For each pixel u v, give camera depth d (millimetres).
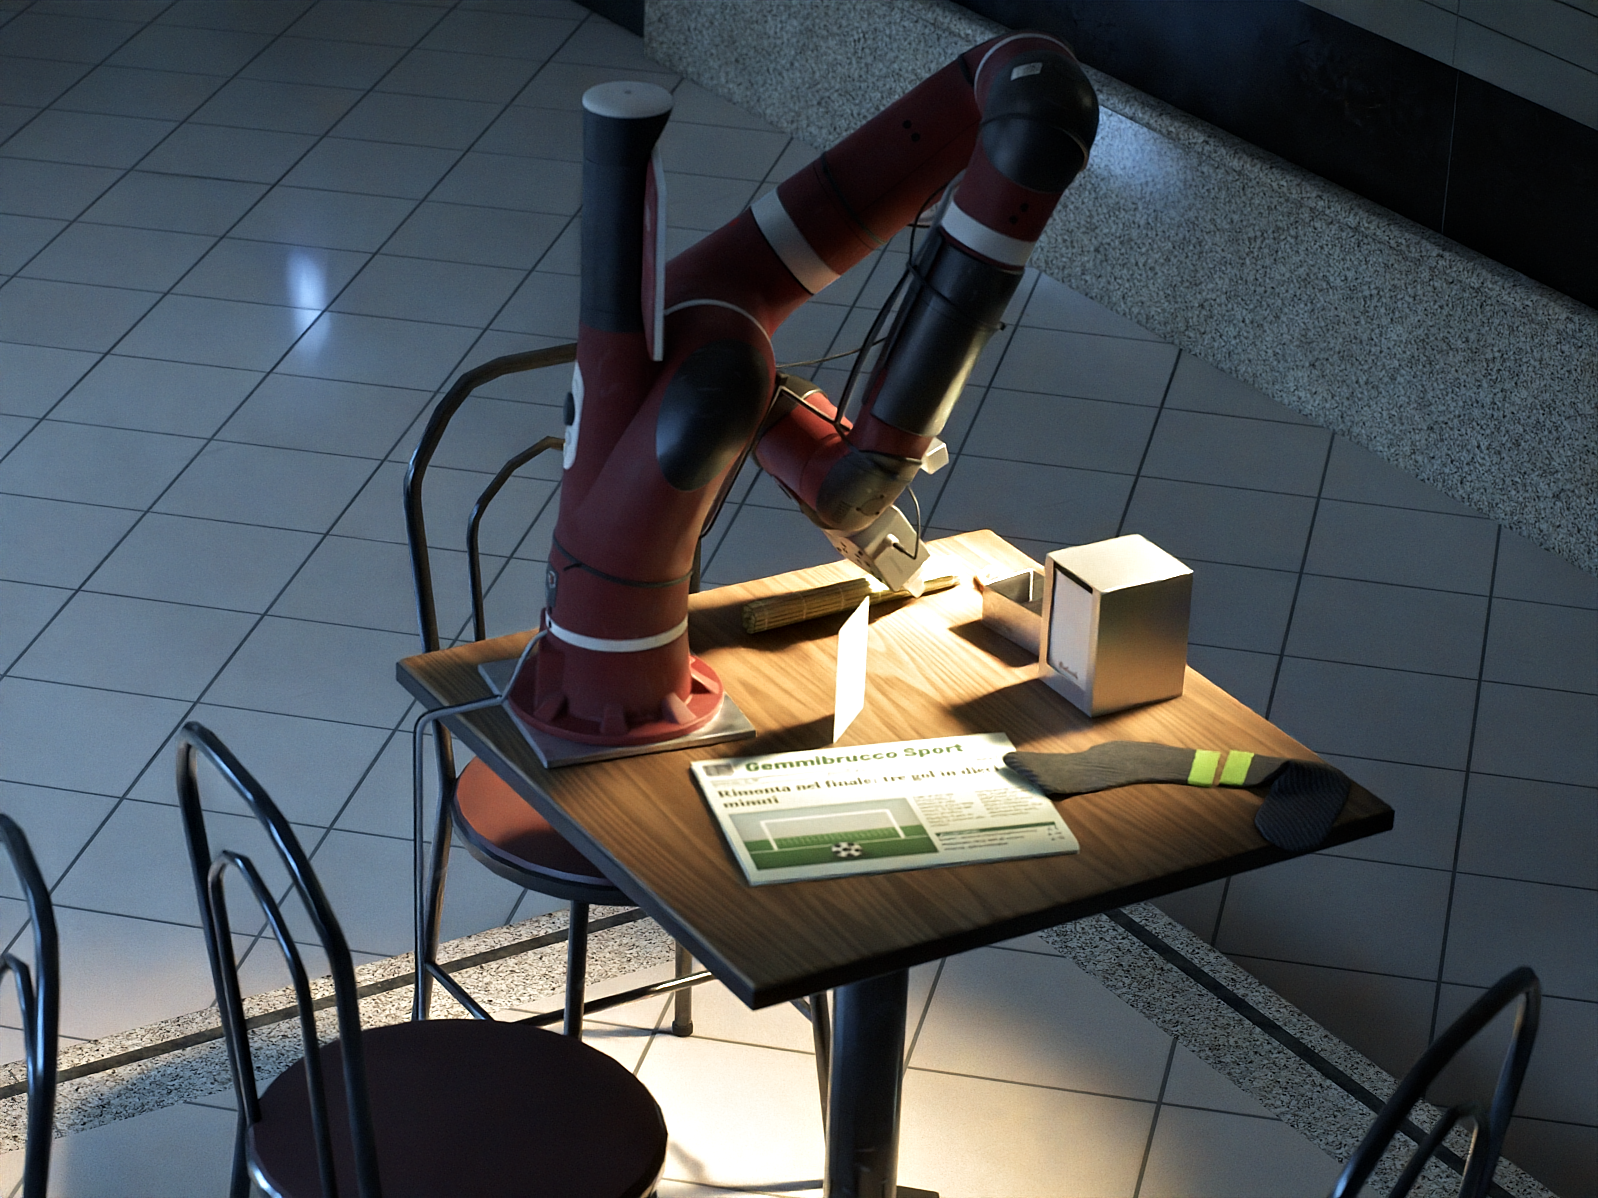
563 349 4307
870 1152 4019
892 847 3633
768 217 3861
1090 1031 4785
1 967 3355
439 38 8628
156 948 5143
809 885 3581
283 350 6990
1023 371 7031
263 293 7232
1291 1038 4784
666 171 7904
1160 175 7102
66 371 6870
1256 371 6984
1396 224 6577
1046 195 3684
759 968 3447
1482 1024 3132
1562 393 6321
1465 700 5934
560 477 6541
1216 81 6962
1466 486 6568
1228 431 6824
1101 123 7219
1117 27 7172
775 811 3691
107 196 7667
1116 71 7203
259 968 5109
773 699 3908
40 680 5815
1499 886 5427
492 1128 3708
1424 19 6442
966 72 3808
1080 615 3889
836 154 3857
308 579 6157
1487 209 6431
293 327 7088
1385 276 6633
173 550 6232
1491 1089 4957
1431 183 6535
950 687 3946
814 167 3864
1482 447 6514
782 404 3869
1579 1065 5015
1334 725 5845
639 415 3709
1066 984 4882
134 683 5817
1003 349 7120
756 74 8187
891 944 3493
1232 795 3765
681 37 8411
